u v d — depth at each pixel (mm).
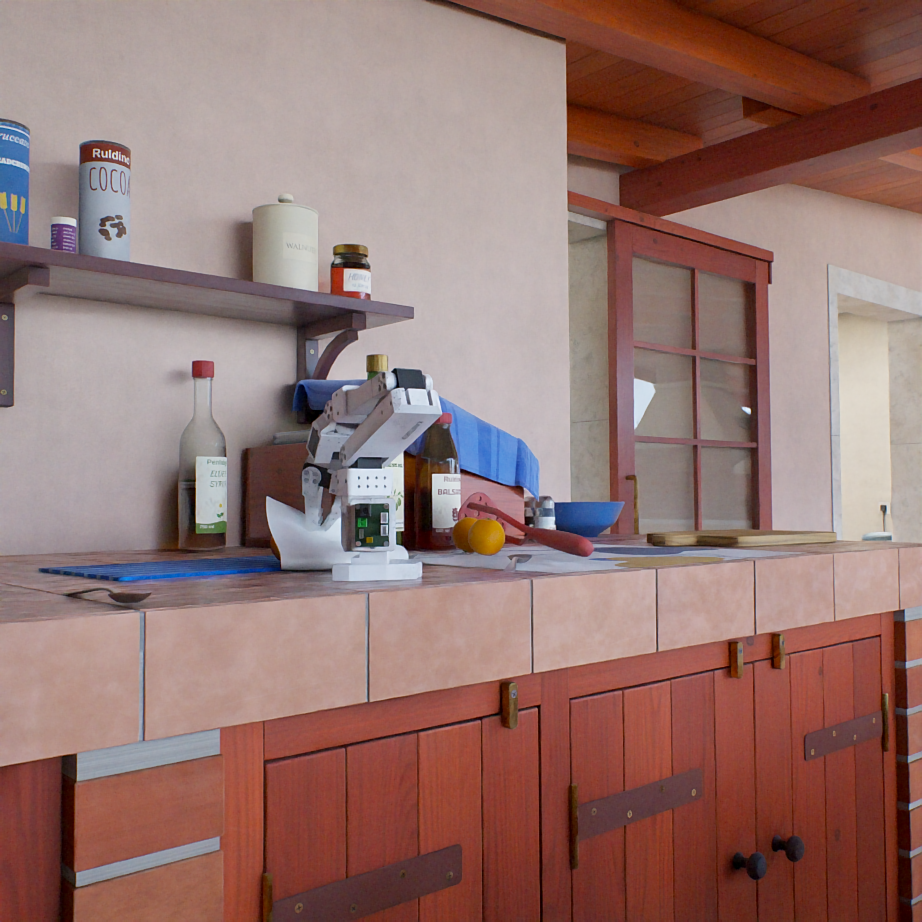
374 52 1945
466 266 2090
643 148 3307
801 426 4323
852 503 6879
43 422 1502
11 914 687
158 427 1624
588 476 3560
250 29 1762
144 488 1605
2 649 647
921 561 1555
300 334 1794
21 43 1498
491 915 987
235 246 1728
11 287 1371
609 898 1106
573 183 3375
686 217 3804
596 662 1037
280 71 1800
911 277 5096
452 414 1667
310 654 803
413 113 2007
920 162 3645
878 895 1521
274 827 827
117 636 698
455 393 2058
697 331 3756
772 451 4160
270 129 1783
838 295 4619
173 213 1653
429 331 2017
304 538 1117
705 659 1240
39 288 1347
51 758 708
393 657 859
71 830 703
